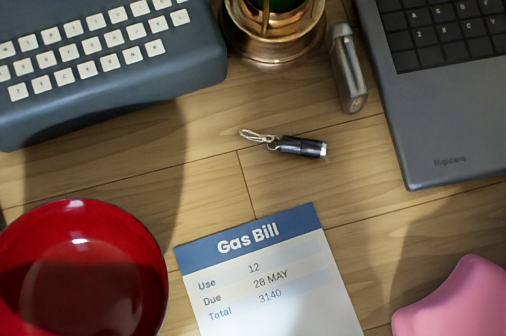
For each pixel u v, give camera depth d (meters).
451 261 0.529
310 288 0.519
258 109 0.561
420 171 0.535
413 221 0.537
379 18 0.573
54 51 0.509
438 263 0.528
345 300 0.517
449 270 0.527
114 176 0.541
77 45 0.511
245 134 0.554
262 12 0.521
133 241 0.488
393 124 0.547
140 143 0.550
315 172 0.547
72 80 0.501
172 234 0.529
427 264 0.528
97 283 0.494
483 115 0.550
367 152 0.553
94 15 0.517
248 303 0.514
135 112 0.557
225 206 0.536
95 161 0.544
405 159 0.538
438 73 0.560
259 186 0.542
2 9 0.518
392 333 0.511
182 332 0.507
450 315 0.472
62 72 0.503
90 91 0.503
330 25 0.586
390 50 0.565
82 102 0.507
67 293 0.491
